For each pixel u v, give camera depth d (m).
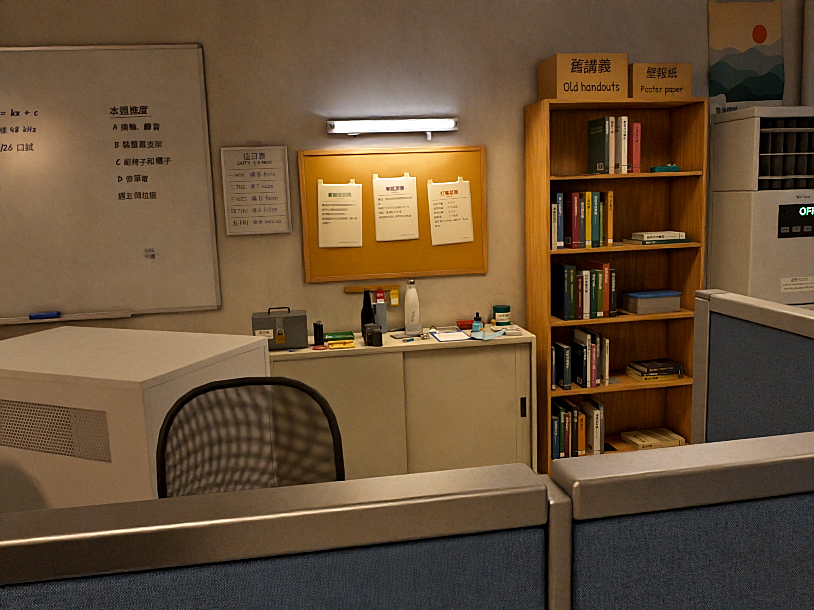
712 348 1.354
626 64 3.242
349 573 0.500
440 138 3.434
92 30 3.107
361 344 3.228
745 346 1.254
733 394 1.297
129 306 3.298
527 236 3.542
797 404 1.130
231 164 3.277
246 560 0.490
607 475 0.526
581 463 0.551
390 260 3.470
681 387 3.677
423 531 0.502
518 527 0.516
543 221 3.311
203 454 1.739
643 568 0.539
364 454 3.224
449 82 3.401
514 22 3.409
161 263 3.293
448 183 3.460
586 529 0.526
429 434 3.281
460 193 3.476
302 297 3.438
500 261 3.576
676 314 3.457
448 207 3.477
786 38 3.654
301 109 3.306
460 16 3.363
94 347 2.415
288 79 3.276
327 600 0.500
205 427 1.745
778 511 0.552
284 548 0.487
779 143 3.441
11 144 3.110
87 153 3.168
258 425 1.769
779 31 3.634
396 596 0.508
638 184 3.631
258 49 3.235
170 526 0.473
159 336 2.570
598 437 3.516
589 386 3.480
